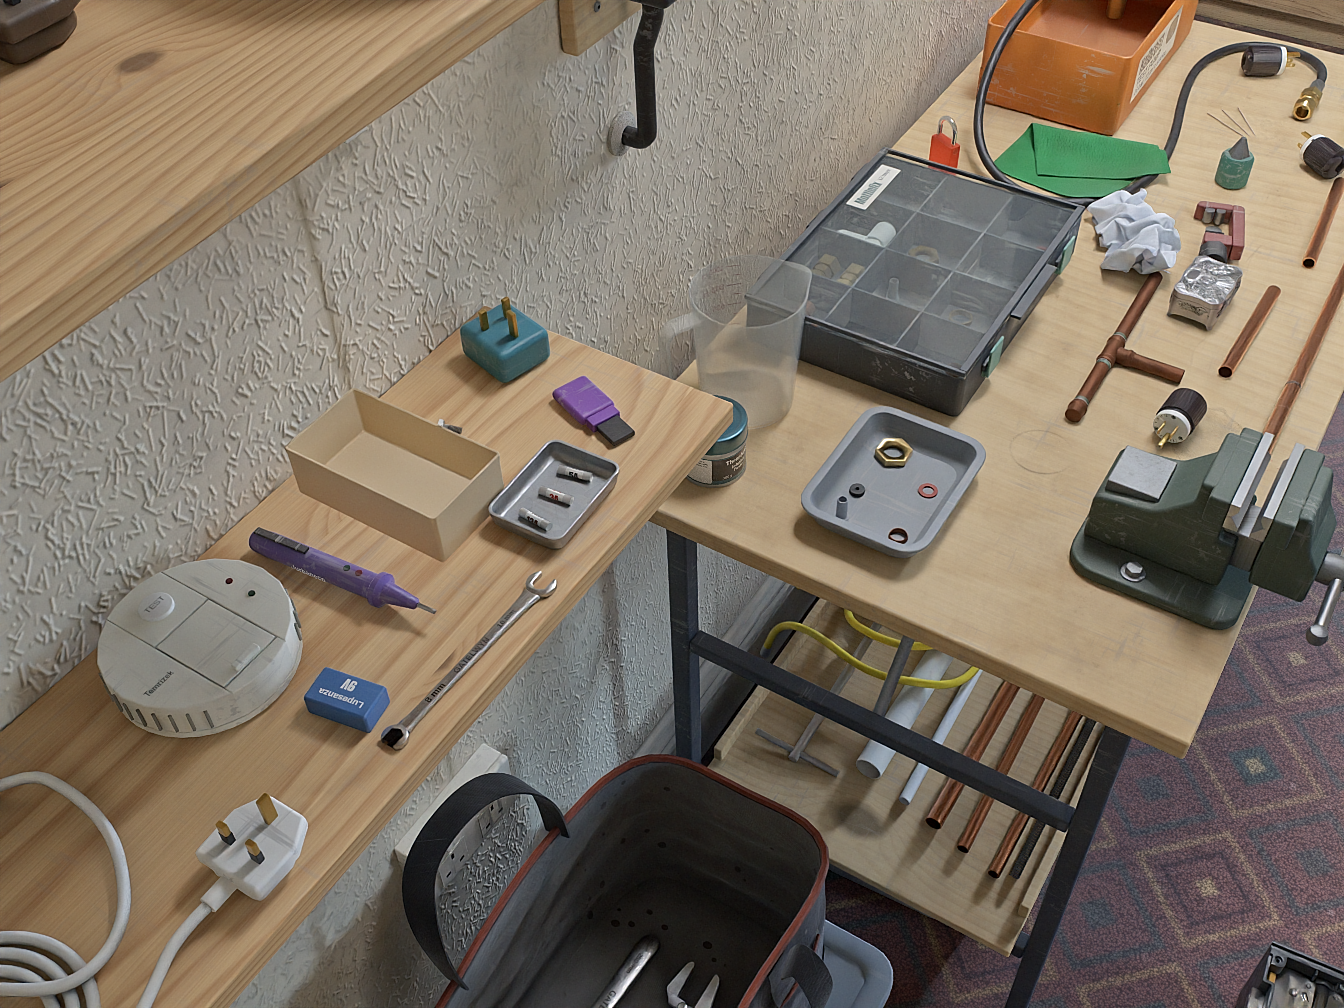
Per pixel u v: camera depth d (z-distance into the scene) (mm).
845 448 1336
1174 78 1861
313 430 983
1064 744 1785
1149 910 1895
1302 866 1935
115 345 823
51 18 610
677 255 1422
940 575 1259
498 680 883
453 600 922
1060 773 1761
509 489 975
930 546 1284
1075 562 1254
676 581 1517
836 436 1391
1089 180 1692
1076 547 1261
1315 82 1802
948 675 1884
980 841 1706
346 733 850
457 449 980
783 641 2222
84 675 887
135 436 864
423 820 1394
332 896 1304
